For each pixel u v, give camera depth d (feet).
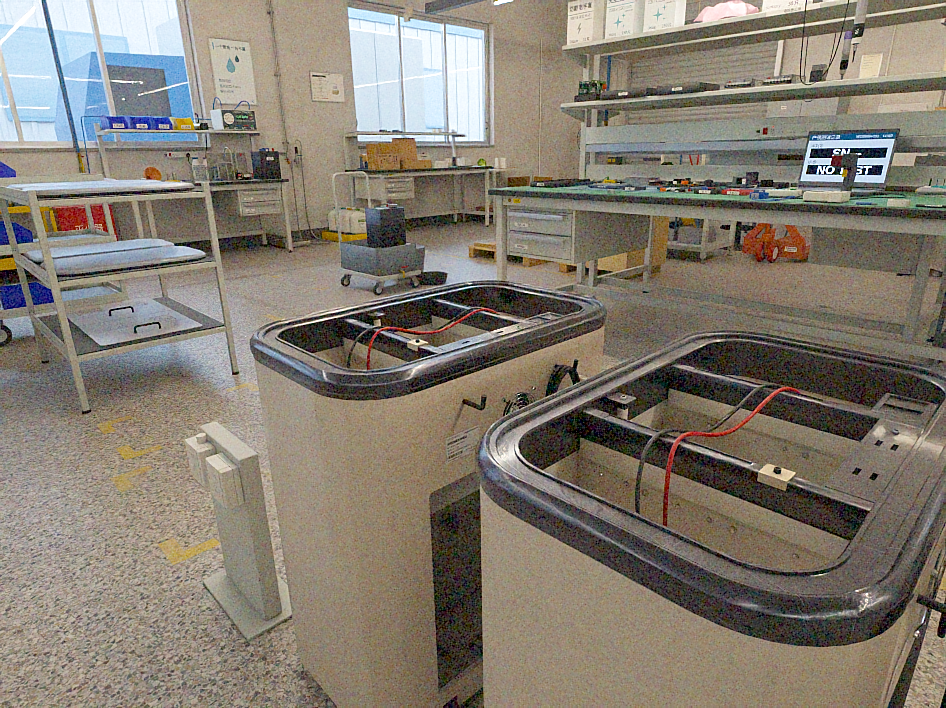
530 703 1.946
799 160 9.501
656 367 2.694
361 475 2.756
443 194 27.681
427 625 3.137
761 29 8.697
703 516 2.049
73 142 17.557
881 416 2.229
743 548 1.969
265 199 19.644
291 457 3.104
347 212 22.717
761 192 7.337
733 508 1.941
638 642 1.537
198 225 20.505
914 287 8.373
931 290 13.785
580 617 1.672
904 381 2.593
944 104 24.003
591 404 2.358
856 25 6.655
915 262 8.429
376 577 2.946
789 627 1.276
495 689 2.118
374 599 2.991
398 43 24.694
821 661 1.317
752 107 29.066
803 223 6.729
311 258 19.355
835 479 1.812
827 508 1.733
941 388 2.423
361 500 2.801
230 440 4.112
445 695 3.382
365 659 3.130
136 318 9.239
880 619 1.283
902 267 8.557
